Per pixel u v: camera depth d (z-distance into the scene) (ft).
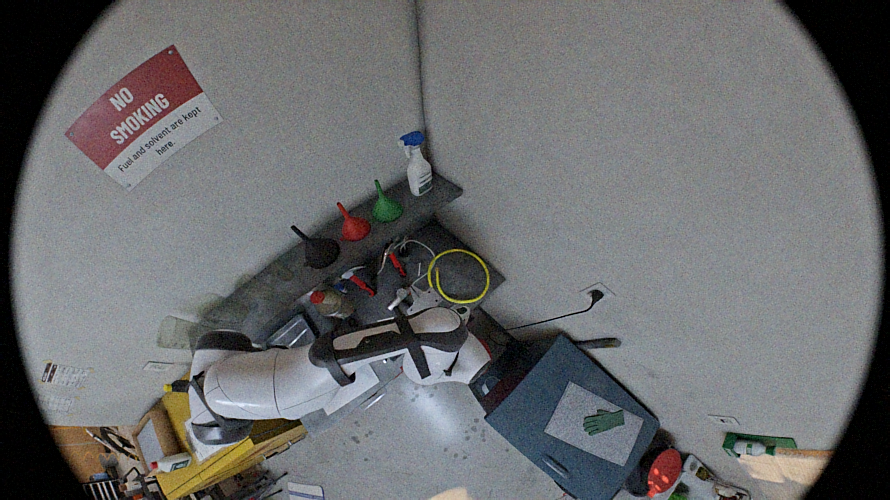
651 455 1.783
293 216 1.877
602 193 1.257
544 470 1.889
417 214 2.347
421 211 2.370
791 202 0.320
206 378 0.527
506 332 5.426
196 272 1.361
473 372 1.142
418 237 3.747
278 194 1.598
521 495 3.395
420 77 1.654
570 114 1.052
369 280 3.282
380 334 0.903
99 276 0.558
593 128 1.009
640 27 0.439
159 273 1.047
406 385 4.924
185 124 0.697
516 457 3.953
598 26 0.563
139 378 1.095
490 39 0.988
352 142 1.765
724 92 0.367
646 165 0.906
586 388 2.416
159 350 1.287
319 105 1.296
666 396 1.779
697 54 0.350
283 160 1.421
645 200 1.037
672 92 0.557
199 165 0.936
